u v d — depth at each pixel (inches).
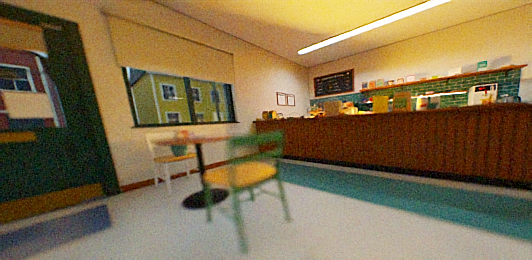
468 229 35.47
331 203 49.66
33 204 51.77
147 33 72.67
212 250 33.67
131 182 69.77
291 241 34.94
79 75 58.04
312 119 92.65
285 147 108.24
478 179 56.66
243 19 91.29
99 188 62.66
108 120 64.18
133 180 70.26
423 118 62.15
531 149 48.17
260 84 127.41
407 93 74.01
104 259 32.91
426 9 91.59
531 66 94.47
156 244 36.33
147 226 43.23
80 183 59.09
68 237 40.29
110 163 64.37
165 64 77.96
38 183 52.54
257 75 124.81
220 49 98.40
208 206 42.63
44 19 52.34
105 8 61.43
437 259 28.69
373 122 73.04
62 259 33.53
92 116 60.54
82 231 42.42
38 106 52.59
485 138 53.35
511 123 49.61
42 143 52.88
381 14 93.81
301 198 53.92
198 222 43.74
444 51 114.96
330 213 44.45
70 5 56.62
